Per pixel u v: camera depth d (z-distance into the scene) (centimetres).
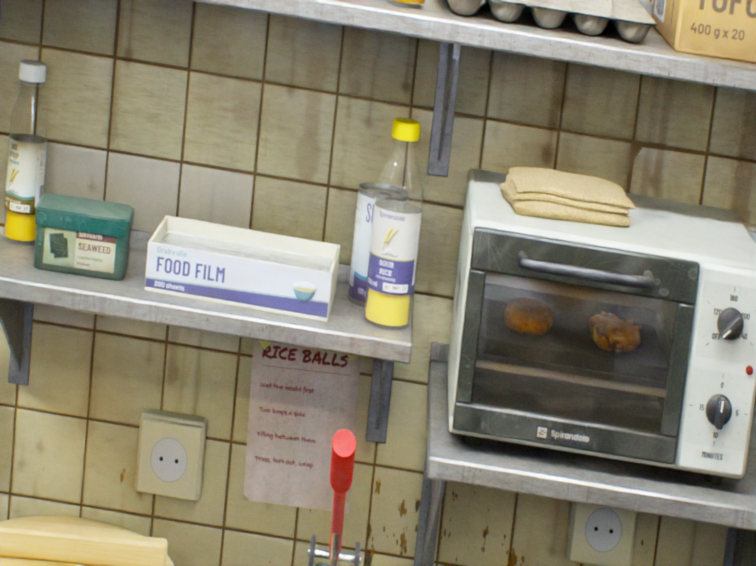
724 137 266.6
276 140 268.0
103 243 254.4
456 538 277.4
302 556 278.3
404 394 273.8
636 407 239.6
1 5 265.0
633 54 238.7
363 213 259.9
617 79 265.5
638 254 235.5
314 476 275.8
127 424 275.7
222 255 252.3
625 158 267.3
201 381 274.2
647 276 233.5
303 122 267.5
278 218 269.9
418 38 265.3
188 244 260.2
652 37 250.3
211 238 264.7
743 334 237.3
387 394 273.2
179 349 273.4
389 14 238.5
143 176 269.3
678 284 236.0
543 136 267.1
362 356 250.4
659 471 245.1
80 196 269.9
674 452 239.8
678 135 266.7
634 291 236.3
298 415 274.3
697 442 239.8
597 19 241.3
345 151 268.0
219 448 275.9
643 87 265.6
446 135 266.4
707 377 238.3
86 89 267.3
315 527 277.6
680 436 240.0
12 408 275.6
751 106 265.7
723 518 238.3
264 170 268.8
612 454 240.0
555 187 243.1
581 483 237.9
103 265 254.9
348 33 265.2
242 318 249.7
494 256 235.9
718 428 237.4
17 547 258.7
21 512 278.1
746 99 265.6
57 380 274.6
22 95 267.7
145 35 265.9
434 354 271.8
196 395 274.5
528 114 266.5
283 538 278.1
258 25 265.3
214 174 269.0
